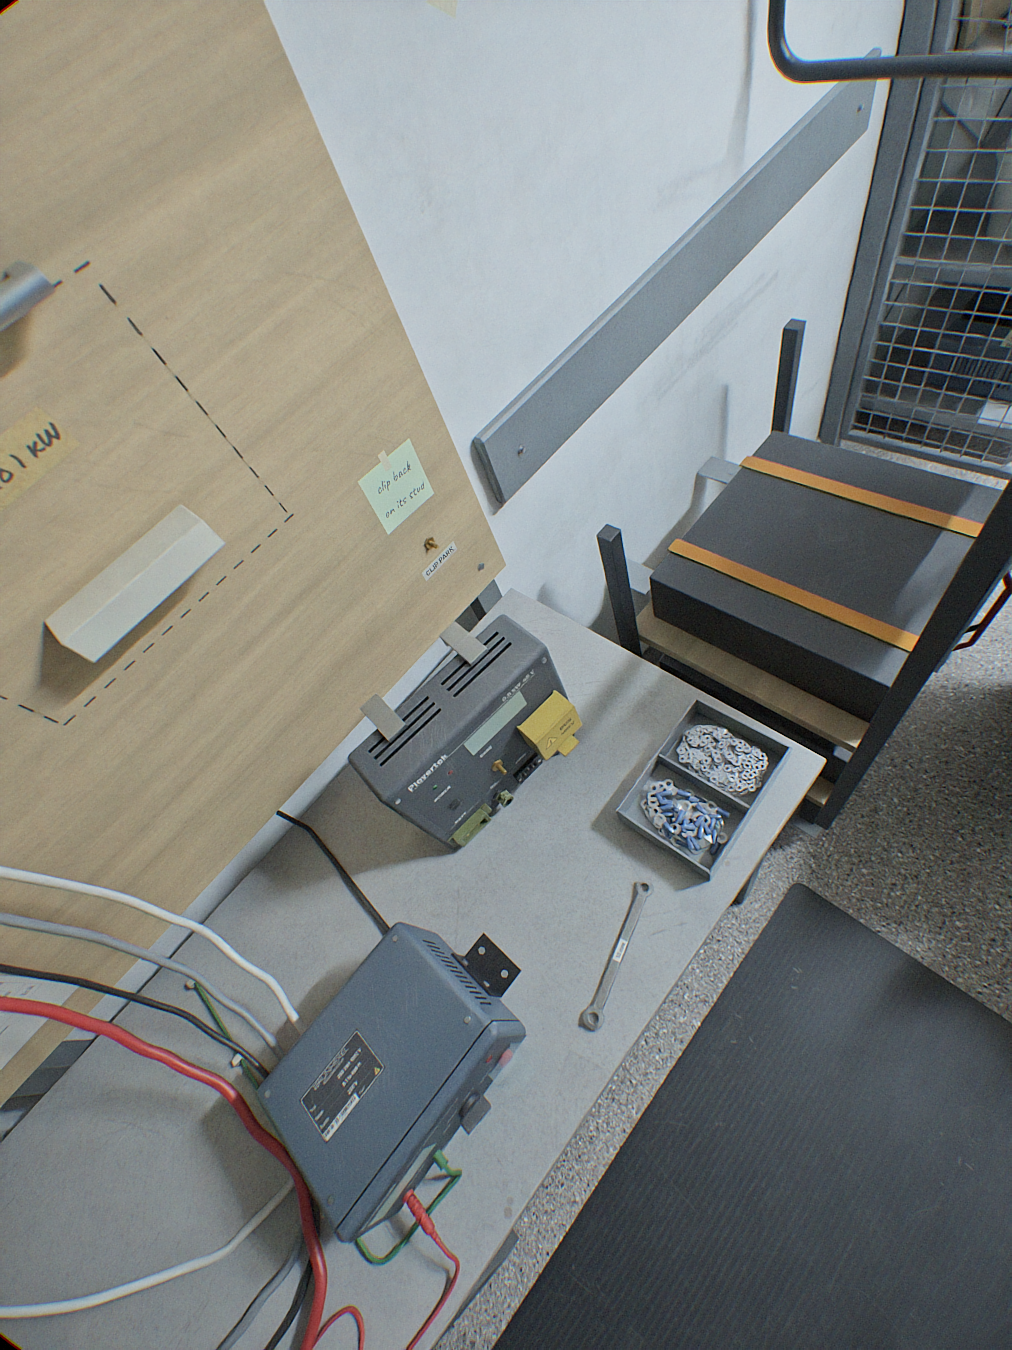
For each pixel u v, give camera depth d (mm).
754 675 1084
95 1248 614
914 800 1330
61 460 418
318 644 671
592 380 883
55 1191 652
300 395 520
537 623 865
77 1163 661
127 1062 703
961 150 1156
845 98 1016
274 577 588
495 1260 1020
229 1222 593
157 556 459
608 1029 587
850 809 1356
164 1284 582
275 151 425
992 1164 1017
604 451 1028
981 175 1560
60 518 434
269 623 609
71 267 376
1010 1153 1018
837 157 1088
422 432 635
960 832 1276
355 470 597
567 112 663
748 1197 1078
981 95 1482
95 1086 699
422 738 586
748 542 1075
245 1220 590
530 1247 1127
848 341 1541
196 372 453
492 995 598
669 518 1338
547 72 624
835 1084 1122
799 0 848
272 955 720
